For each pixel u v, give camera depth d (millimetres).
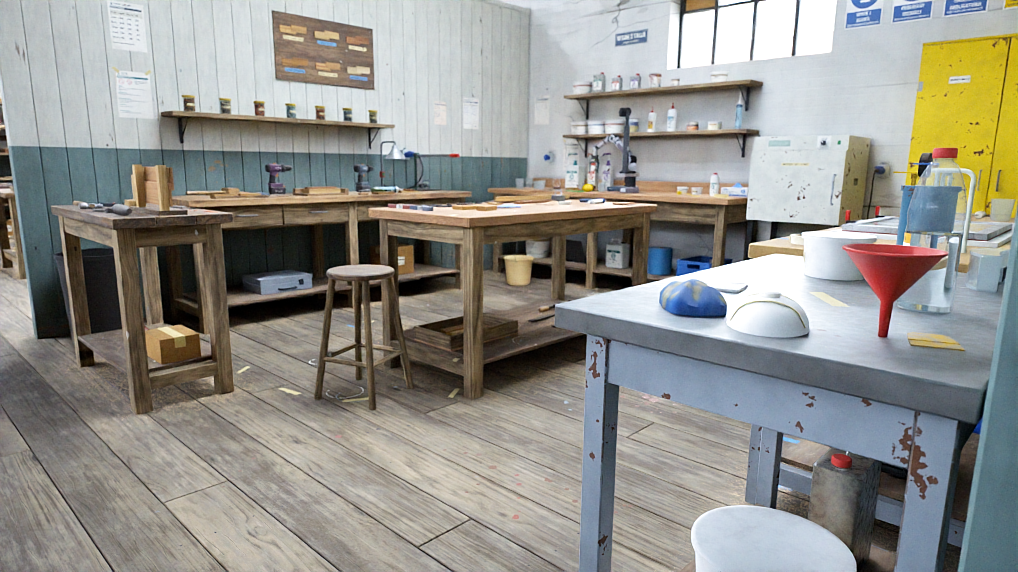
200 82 4530
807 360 806
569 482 2281
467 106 6348
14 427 2704
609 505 1151
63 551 1849
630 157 5622
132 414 2857
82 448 2514
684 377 982
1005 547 625
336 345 3973
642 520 2040
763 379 895
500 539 1928
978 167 3927
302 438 2623
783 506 2133
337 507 2100
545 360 3707
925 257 817
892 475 1974
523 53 6808
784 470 2051
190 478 2284
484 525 2007
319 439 2615
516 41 6709
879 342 870
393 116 5738
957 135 3979
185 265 4631
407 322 4567
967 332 928
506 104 6733
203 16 4484
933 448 757
